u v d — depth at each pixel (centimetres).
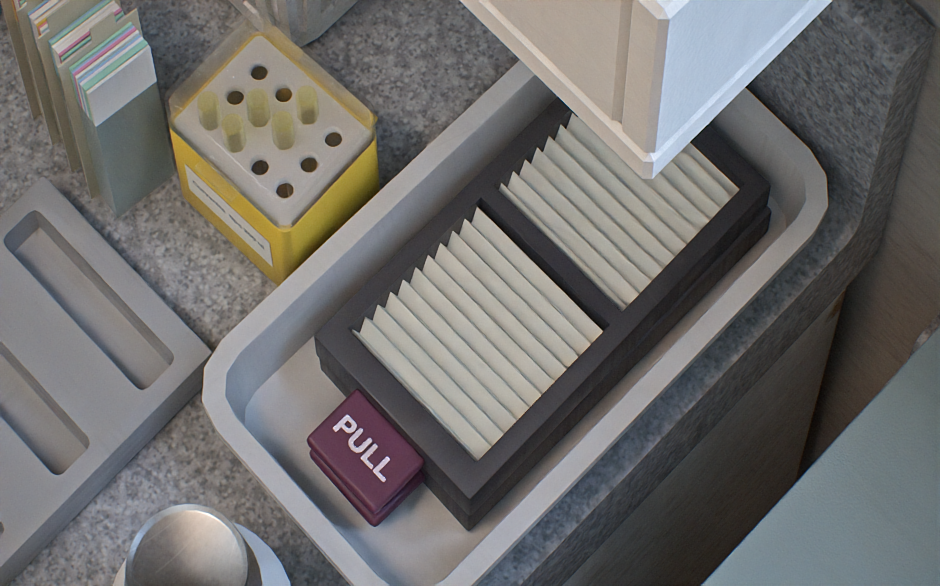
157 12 89.6
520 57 32.0
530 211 82.5
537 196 82.8
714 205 82.6
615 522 84.2
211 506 81.1
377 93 87.9
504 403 80.1
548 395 79.2
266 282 84.7
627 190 82.8
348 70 88.3
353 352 79.9
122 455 80.9
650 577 95.5
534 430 78.7
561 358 80.7
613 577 90.8
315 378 82.8
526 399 80.2
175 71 88.4
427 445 78.5
